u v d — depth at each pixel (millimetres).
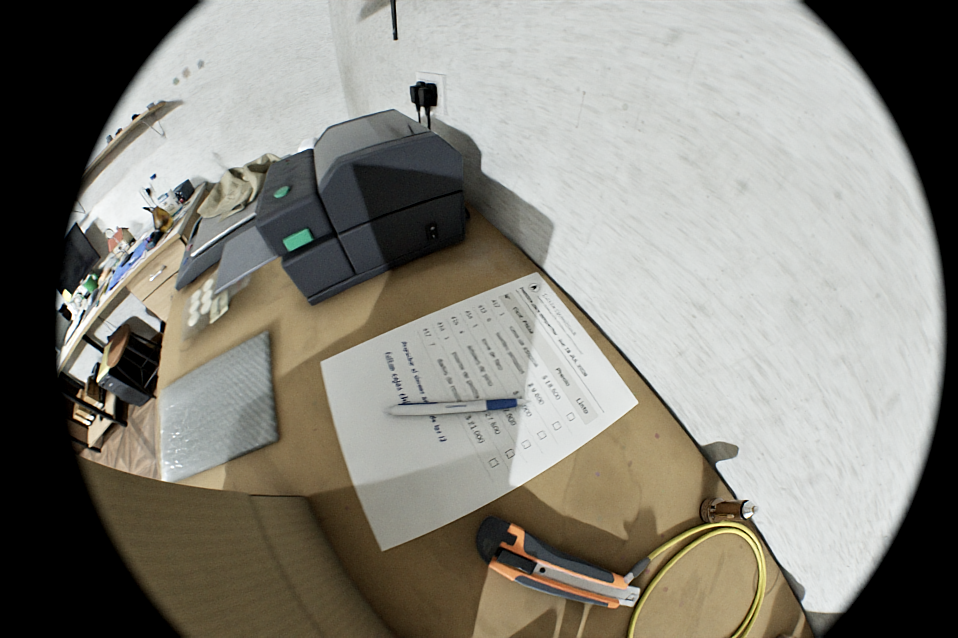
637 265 227
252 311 289
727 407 194
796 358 122
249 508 110
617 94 149
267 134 898
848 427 86
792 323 119
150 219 634
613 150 184
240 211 331
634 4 86
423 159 236
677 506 201
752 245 128
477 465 221
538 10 138
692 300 191
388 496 199
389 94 505
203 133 624
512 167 306
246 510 106
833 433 98
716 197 135
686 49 88
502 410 250
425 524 189
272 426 216
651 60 111
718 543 174
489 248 370
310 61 746
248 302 297
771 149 86
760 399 159
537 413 250
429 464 218
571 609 152
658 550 174
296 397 237
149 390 818
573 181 240
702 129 116
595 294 299
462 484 211
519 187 316
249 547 87
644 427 247
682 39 84
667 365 247
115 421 558
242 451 195
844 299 80
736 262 144
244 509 105
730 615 122
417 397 251
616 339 302
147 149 405
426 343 283
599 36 124
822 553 92
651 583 158
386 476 208
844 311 81
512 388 263
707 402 215
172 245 575
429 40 271
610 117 167
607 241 245
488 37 198
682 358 226
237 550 76
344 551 166
